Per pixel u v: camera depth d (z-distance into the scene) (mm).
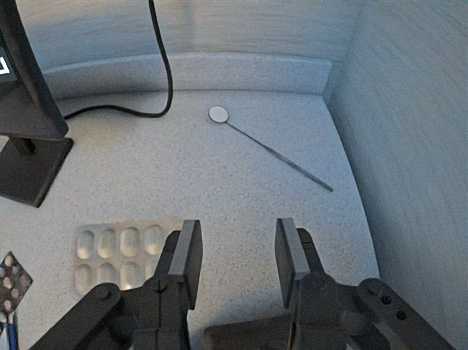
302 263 83
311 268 86
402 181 229
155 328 59
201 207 258
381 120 267
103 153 298
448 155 160
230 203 262
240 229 245
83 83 348
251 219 252
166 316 64
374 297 63
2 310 167
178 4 285
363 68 296
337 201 265
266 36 328
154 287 72
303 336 51
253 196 267
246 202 263
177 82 361
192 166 289
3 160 273
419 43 178
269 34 325
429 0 144
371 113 288
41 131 202
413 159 210
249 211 257
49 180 261
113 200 259
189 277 85
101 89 361
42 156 278
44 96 175
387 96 250
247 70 346
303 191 272
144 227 241
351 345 68
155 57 326
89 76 338
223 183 276
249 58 330
